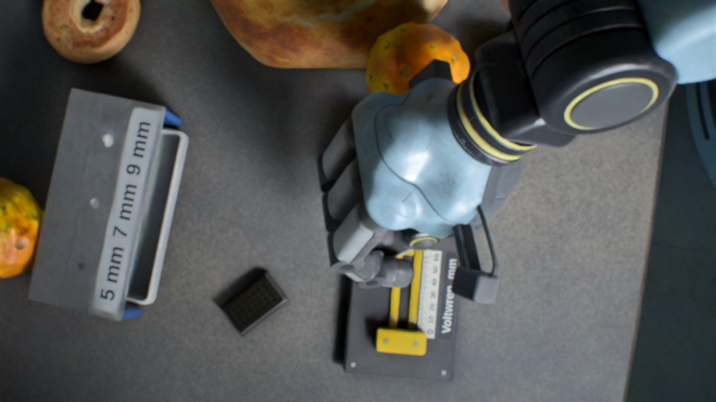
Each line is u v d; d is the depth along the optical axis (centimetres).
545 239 88.8
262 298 88.4
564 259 88.6
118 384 89.7
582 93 56.5
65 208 83.6
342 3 85.9
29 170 91.1
